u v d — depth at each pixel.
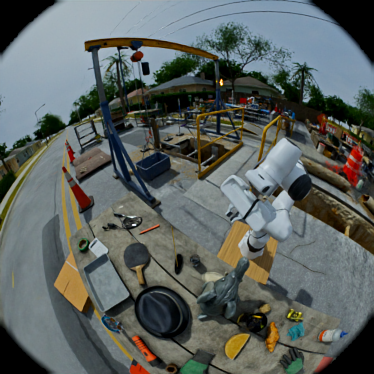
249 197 0.357
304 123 7.659
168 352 0.255
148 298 0.394
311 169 2.184
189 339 0.308
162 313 0.344
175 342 0.299
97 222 0.843
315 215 2.146
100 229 0.795
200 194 2.097
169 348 0.272
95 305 0.402
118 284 0.513
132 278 0.549
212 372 0.153
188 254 0.645
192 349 0.266
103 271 0.562
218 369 0.163
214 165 2.588
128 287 0.509
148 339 0.304
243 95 11.265
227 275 0.380
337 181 1.704
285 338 0.194
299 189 0.295
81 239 0.698
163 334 0.328
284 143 0.277
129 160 1.759
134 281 0.536
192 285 0.516
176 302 0.440
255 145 3.480
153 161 2.881
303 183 0.286
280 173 0.294
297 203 2.481
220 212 1.806
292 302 0.329
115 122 6.155
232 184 0.418
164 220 0.830
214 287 0.363
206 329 0.341
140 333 0.325
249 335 0.265
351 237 1.289
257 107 5.577
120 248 0.686
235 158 2.819
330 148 2.958
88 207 2.072
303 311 0.263
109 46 0.906
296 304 0.311
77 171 3.182
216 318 0.377
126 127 6.803
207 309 0.354
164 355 0.241
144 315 0.330
